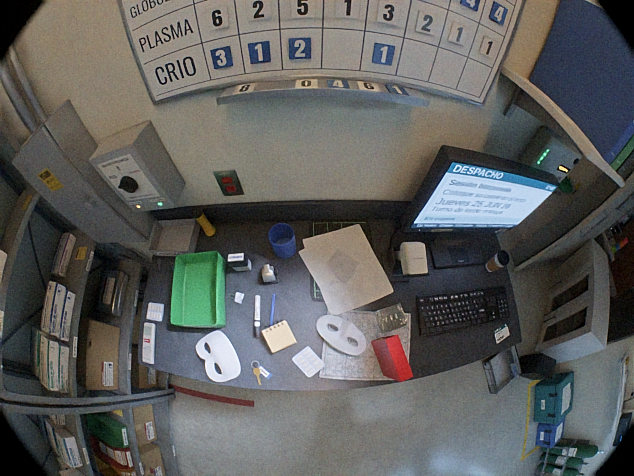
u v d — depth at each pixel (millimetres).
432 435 1013
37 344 276
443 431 1018
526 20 137
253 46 279
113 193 498
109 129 363
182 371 529
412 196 725
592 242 987
